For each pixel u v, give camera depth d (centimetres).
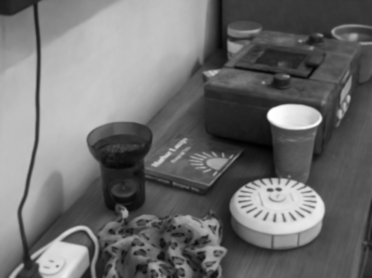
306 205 87.7
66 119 96.0
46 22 87.0
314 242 87.0
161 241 84.0
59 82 92.5
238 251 85.8
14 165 84.7
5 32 78.6
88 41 98.8
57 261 79.3
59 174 96.3
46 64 88.6
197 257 79.2
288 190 91.1
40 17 85.4
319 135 104.2
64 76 93.6
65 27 91.8
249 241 87.0
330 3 142.0
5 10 60.2
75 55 95.7
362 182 100.0
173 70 134.6
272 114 98.5
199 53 148.5
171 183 100.4
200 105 126.3
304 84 107.9
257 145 111.5
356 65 122.8
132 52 114.4
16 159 84.9
